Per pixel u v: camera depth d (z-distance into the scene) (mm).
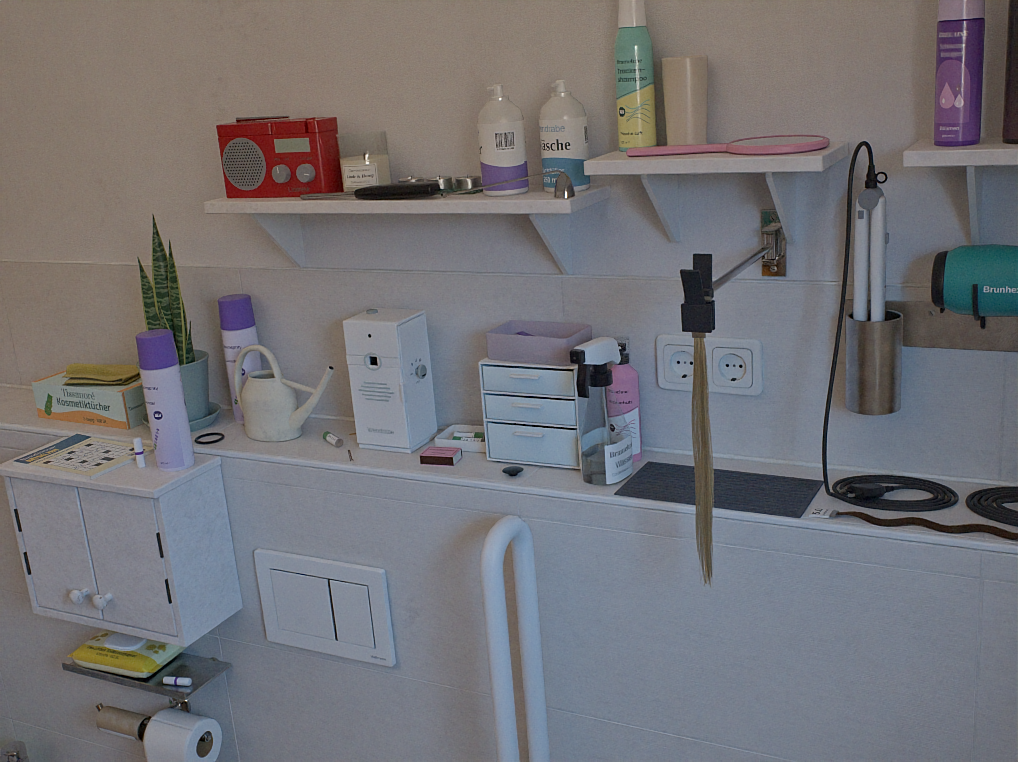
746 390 1589
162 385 1746
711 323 1255
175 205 1988
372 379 1742
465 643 1724
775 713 1516
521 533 1533
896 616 1399
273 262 1927
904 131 1416
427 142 1726
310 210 1690
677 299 1606
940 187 1416
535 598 1581
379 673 1824
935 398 1485
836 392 1542
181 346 1926
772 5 1443
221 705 2022
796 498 1477
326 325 1903
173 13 1870
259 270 1933
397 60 1708
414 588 1738
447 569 1698
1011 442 1458
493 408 1663
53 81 2033
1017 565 1314
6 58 2068
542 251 1692
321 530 1790
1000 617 1341
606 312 1662
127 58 1941
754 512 1453
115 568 1826
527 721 1639
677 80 1464
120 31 1931
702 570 1357
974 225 1377
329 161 1727
